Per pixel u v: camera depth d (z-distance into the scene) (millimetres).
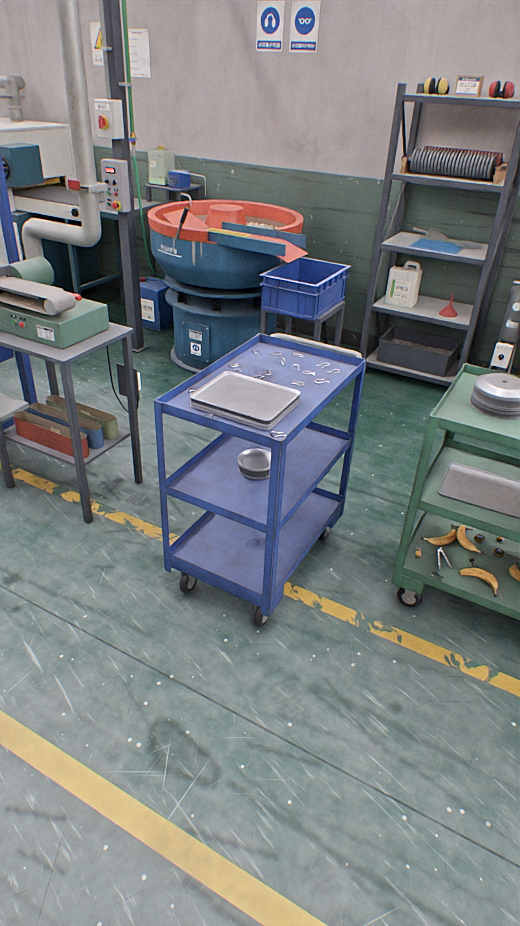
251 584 2176
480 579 2243
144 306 4692
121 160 3694
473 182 3319
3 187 2699
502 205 3294
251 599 2172
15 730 1878
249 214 4262
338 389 2048
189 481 2155
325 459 2312
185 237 3504
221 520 2477
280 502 1862
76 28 2076
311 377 2163
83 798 1713
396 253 4086
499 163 3448
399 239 3828
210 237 3479
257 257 3563
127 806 1699
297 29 3787
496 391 1927
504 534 1954
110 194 3774
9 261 2880
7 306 2433
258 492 2115
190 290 3832
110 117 3489
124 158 3707
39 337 2387
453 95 3464
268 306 3411
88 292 5444
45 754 1817
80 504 2851
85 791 1730
